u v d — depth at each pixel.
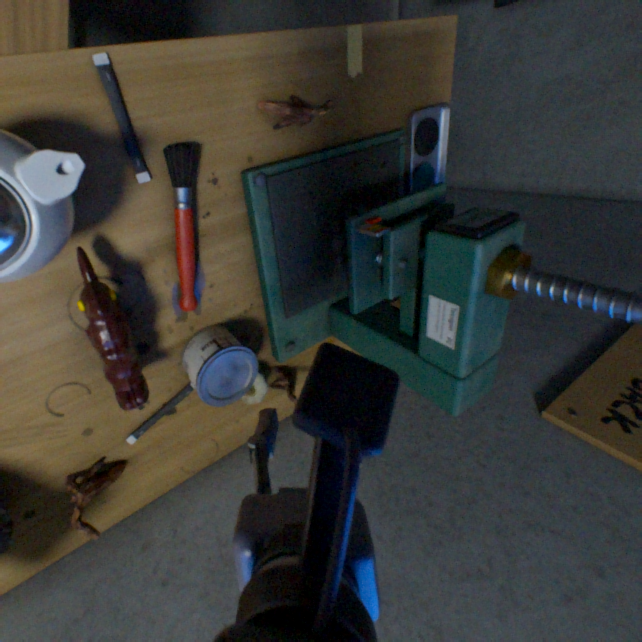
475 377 0.325
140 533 0.425
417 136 0.477
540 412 0.473
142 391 0.327
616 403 0.453
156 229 0.344
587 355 0.547
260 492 0.162
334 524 0.092
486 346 0.315
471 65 1.305
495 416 0.480
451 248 0.275
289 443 0.502
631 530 0.341
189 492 0.462
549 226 0.995
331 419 0.083
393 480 0.427
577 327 0.607
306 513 0.095
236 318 0.431
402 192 0.478
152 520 0.437
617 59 0.978
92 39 0.982
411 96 0.458
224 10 1.130
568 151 1.142
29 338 0.318
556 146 1.165
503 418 0.475
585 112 1.074
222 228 0.381
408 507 0.396
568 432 0.441
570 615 0.297
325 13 1.308
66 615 0.363
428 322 0.323
